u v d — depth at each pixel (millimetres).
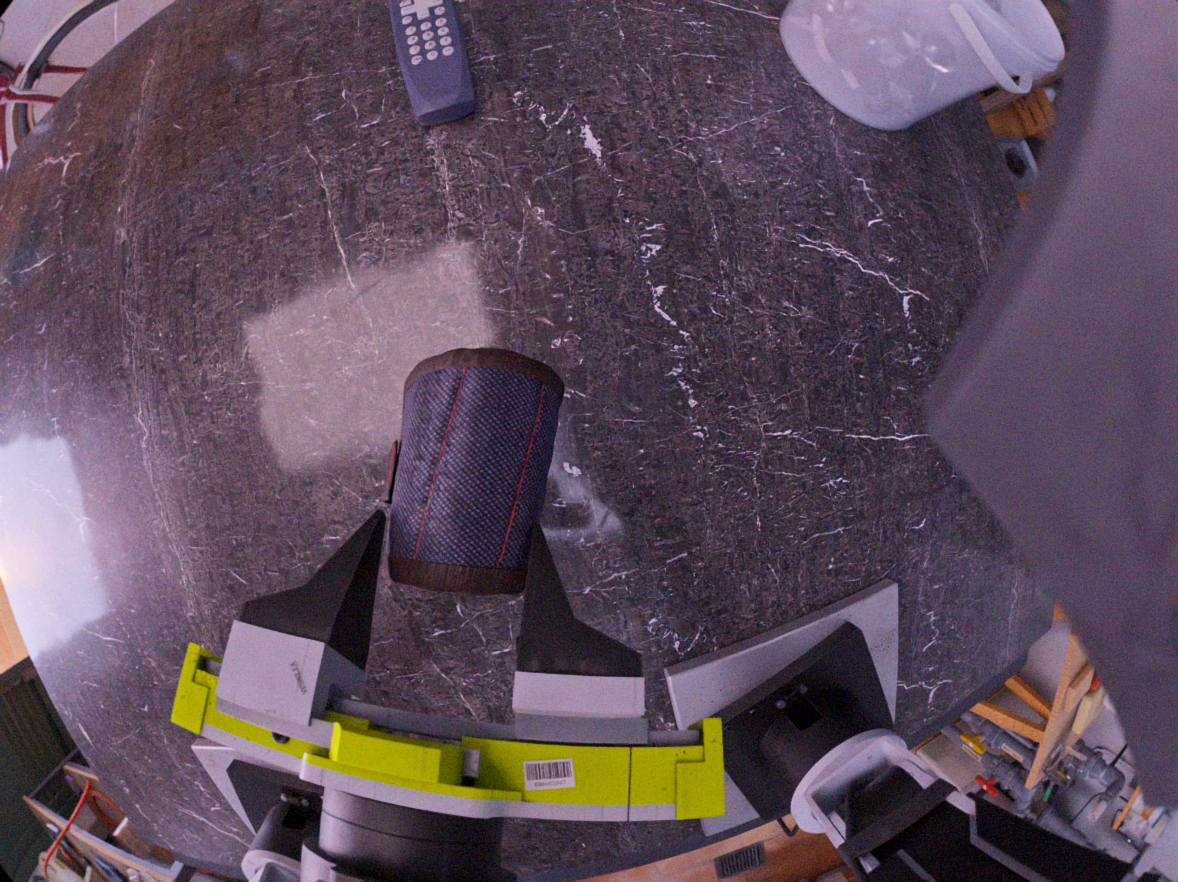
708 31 290
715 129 299
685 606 324
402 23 243
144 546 270
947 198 327
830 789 240
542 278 294
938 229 328
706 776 120
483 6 268
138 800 276
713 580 325
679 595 323
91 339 248
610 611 318
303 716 112
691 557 322
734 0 290
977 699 389
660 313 305
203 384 270
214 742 281
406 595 300
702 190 301
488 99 278
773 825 1342
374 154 272
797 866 1398
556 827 331
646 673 326
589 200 293
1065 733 564
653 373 308
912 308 329
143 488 267
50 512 249
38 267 224
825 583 338
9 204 194
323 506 289
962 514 353
